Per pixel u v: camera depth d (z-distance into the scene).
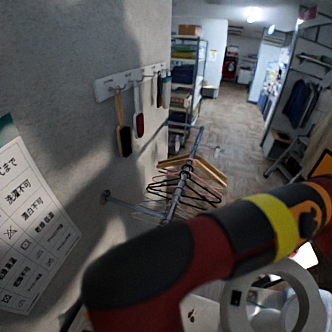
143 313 0.089
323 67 1.740
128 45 0.463
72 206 0.415
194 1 2.467
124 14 0.389
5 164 0.219
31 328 0.267
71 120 0.348
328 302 0.393
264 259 0.126
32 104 0.246
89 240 0.523
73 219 0.427
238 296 0.171
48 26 0.213
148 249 0.117
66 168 0.369
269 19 2.735
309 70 1.880
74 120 0.357
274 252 0.130
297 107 1.912
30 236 0.289
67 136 0.349
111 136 0.522
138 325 0.086
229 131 3.472
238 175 2.350
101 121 0.454
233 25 4.472
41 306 0.318
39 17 0.188
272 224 0.136
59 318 0.390
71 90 0.323
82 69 0.332
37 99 0.252
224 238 0.125
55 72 0.270
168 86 0.783
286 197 0.169
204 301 0.511
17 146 0.236
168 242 0.120
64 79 0.296
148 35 0.555
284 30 3.361
